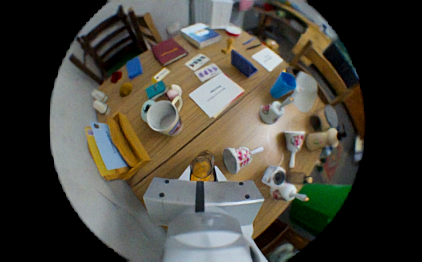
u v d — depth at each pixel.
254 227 0.269
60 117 0.165
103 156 0.207
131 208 0.253
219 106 0.373
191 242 0.054
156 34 0.460
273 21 1.730
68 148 0.163
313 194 0.717
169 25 0.912
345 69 0.903
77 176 0.150
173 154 0.333
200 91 0.386
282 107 0.302
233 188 0.127
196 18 0.927
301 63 1.537
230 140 0.349
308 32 1.051
